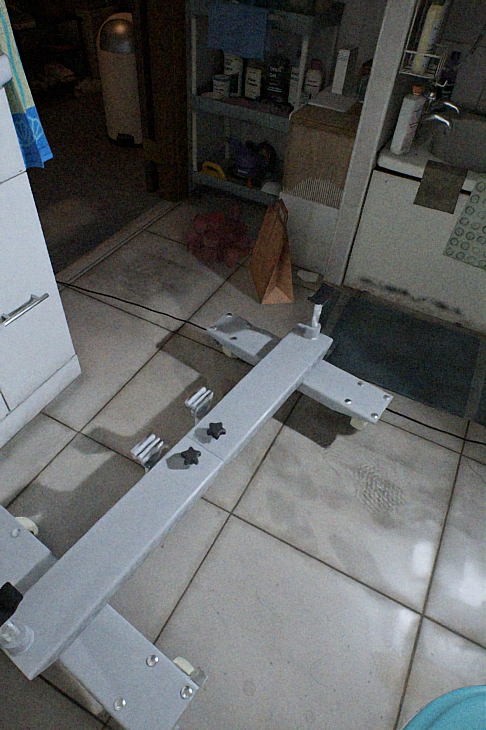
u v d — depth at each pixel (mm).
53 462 1335
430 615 1114
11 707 944
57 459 1343
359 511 1288
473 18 1787
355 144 1607
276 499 1298
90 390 1525
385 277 1884
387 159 1597
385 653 1053
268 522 1251
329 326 1806
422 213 1658
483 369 1694
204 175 2330
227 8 1752
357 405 1350
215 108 2087
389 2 1322
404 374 1653
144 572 1143
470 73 1897
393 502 1313
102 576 939
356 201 1733
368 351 1723
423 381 1635
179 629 1061
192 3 1857
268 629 1073
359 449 1429
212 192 2510
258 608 1102
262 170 2443
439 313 1870
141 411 1478
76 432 1411
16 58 1143
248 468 1360
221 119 2492
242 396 1284
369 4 1912
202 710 961
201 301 1872
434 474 1384
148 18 1882
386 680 1017
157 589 1117
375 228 1776
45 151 1285
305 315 1851
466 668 1041
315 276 2025
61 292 1858
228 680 1000
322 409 1529
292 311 1863
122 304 1830
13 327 1224
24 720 931
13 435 1385
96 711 949
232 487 1315
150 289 1905
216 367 1629
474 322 1823
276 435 1449
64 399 1493
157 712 832
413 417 1528
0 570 982
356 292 1975
